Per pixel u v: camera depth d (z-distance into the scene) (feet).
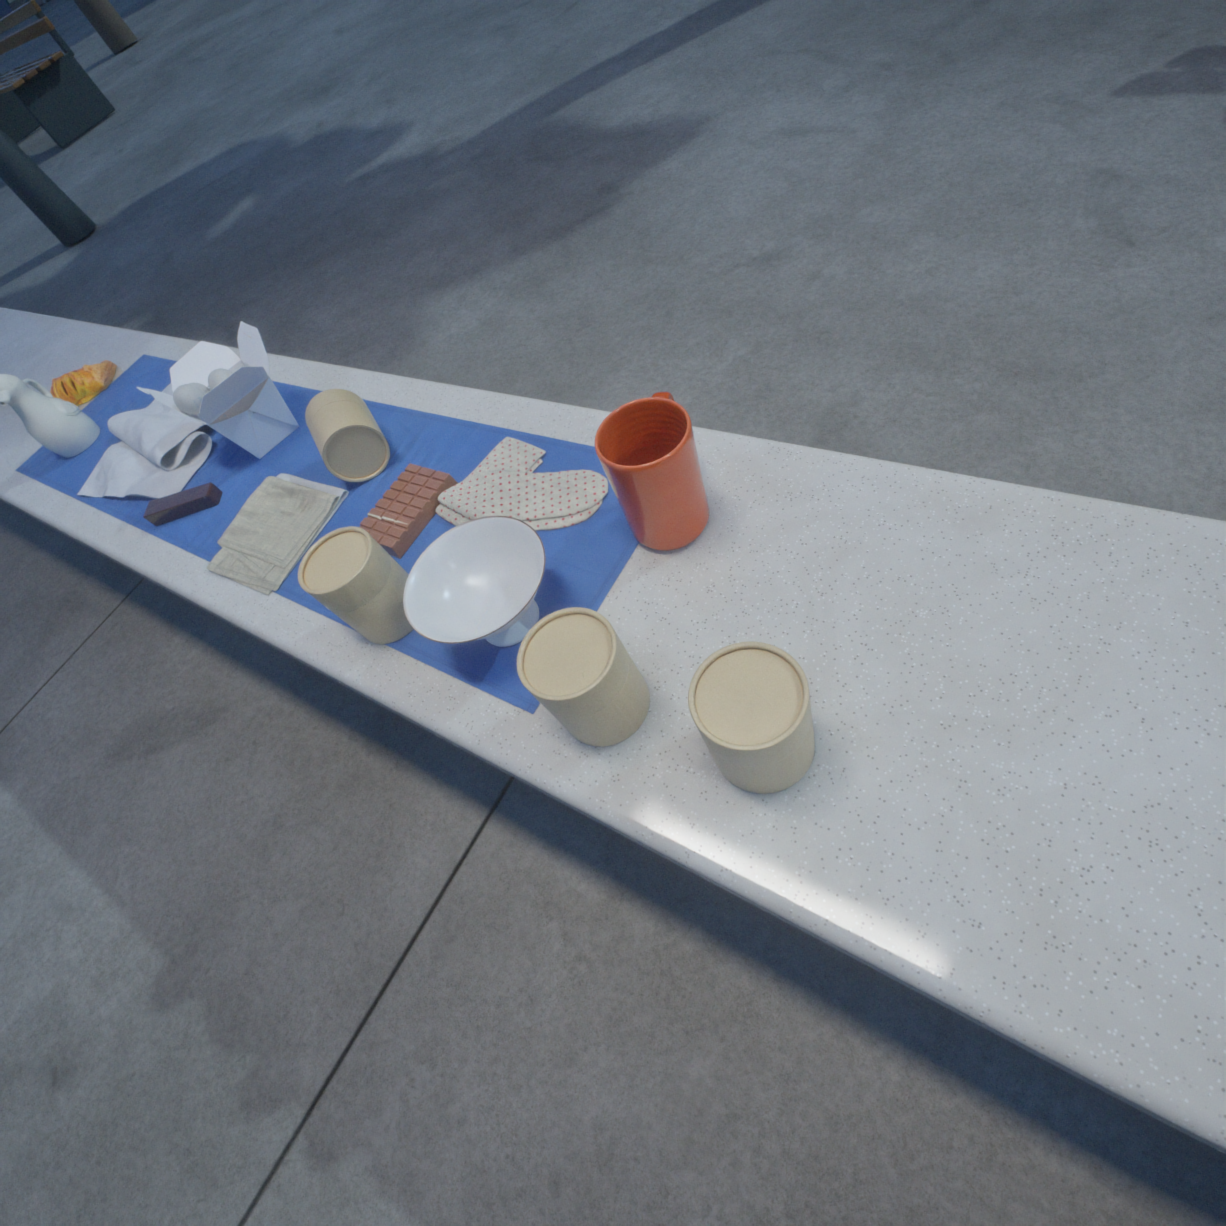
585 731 1.707
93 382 3.899
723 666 1.477
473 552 2.068
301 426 3.102
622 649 1.623
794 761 1.481
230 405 2.821
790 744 1.383
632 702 1.708
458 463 2.621
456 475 2.585
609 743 1.784
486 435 2.665
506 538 2.030
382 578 2.040
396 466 2.726
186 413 2.756
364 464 2.680
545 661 1.620
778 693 1.407
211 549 2.790
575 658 1.600
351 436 2.572
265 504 2.791
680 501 1.894
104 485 3.296
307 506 2.702
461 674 2.065
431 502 2.469
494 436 2.647
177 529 2.943
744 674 1.452
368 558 1.978
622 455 1.998
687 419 1.789
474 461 2.599
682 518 1.955
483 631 1.942
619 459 1.993
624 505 1.944
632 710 1.724
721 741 1.371
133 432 3.355
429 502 2.462
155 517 2.955
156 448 3.144
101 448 3.566
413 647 2.180
